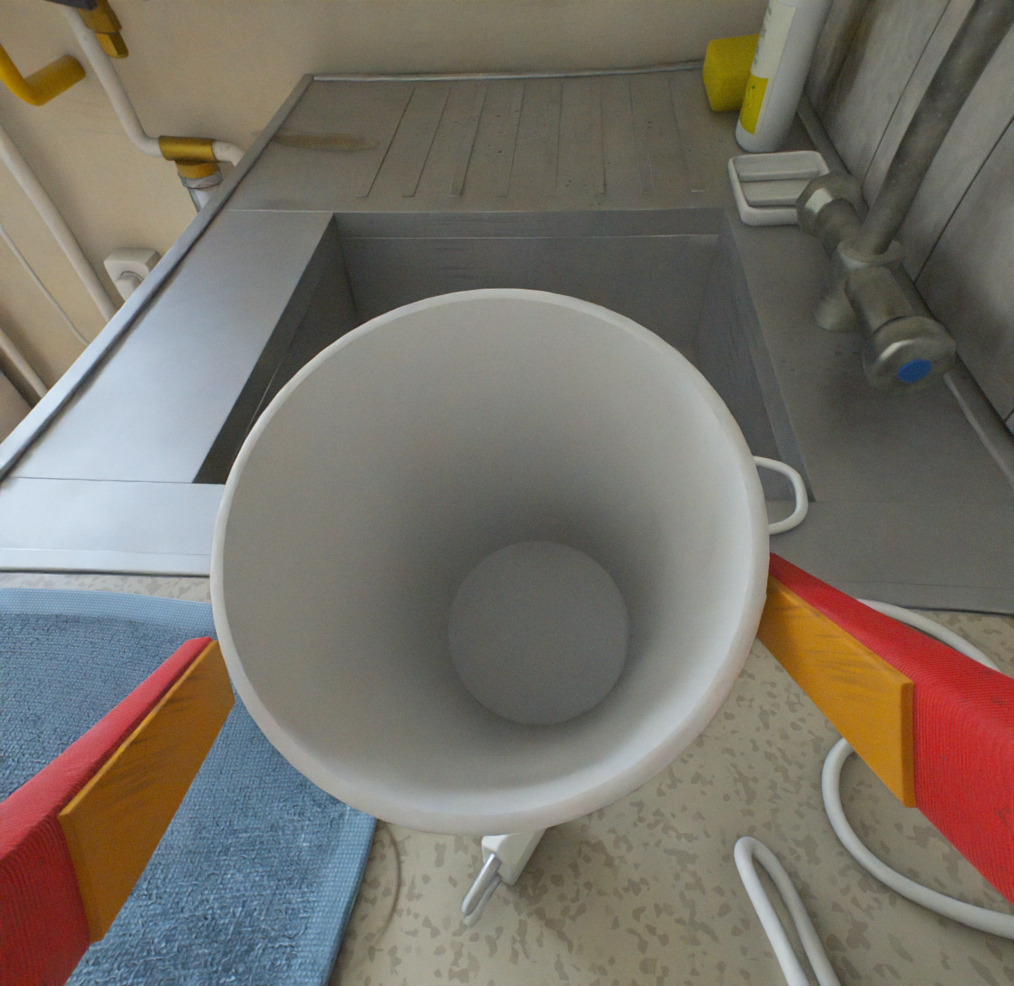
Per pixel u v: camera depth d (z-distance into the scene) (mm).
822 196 510
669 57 874
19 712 302
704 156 687
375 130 778
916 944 240
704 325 674
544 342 114
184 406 456
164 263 580
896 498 373
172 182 1042
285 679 102
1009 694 61
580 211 627
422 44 884
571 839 260
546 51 877
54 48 947
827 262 541
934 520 362
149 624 329
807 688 85
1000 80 449
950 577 338
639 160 686
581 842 259
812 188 518
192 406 456
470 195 658
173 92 956
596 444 137
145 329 521
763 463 396
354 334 108
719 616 96
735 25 851
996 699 60
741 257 554
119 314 528
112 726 77
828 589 85
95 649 322
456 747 128
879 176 567
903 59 561
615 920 242
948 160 479
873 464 391
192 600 343
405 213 641
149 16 904
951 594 327
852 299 442
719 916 243
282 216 643
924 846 257
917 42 547
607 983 232
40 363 1327
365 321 732
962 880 251
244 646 97
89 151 1027
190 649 96
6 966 60
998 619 318
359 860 253
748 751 280
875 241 440
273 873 254
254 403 486
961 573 339
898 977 234
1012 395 395
